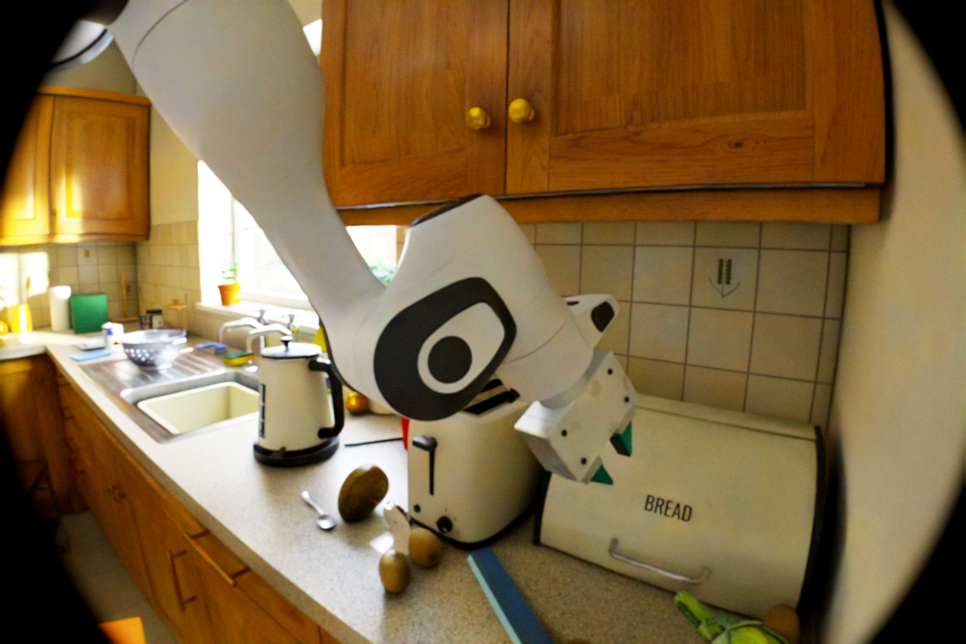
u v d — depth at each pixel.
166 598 1.097
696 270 0.795
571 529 0.602
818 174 0.429
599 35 0.543
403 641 0.454
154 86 0.227
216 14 0.215
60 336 1.898
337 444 0.922
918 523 0.236
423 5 0.696
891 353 0.377
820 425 0.700
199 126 0.237
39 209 1.832
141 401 1.246
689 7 0.479
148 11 0.205
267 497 0.728
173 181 2.086
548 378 0.359
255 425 1.032
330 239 0.367
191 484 0.747
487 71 0.640
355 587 0.534
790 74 0.435
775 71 0.441
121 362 1.530
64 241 1.973
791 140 0.439
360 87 0.795
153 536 1.053
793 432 0.590
